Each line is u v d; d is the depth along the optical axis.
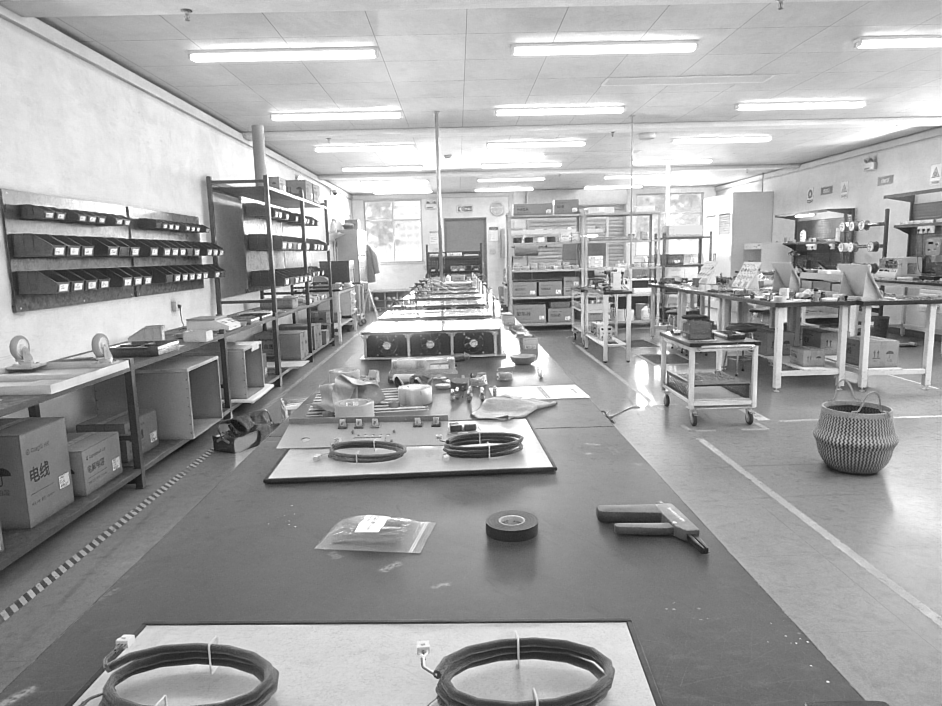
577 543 1.059
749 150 10.132
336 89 5.822
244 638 0.799
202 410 4.906
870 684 1.947
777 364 5.851
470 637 0.789
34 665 0.773
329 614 0.867
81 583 2.687
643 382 6.470
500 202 15.764
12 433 2.914
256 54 4.662
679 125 7.729
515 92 6.097
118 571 2.784
